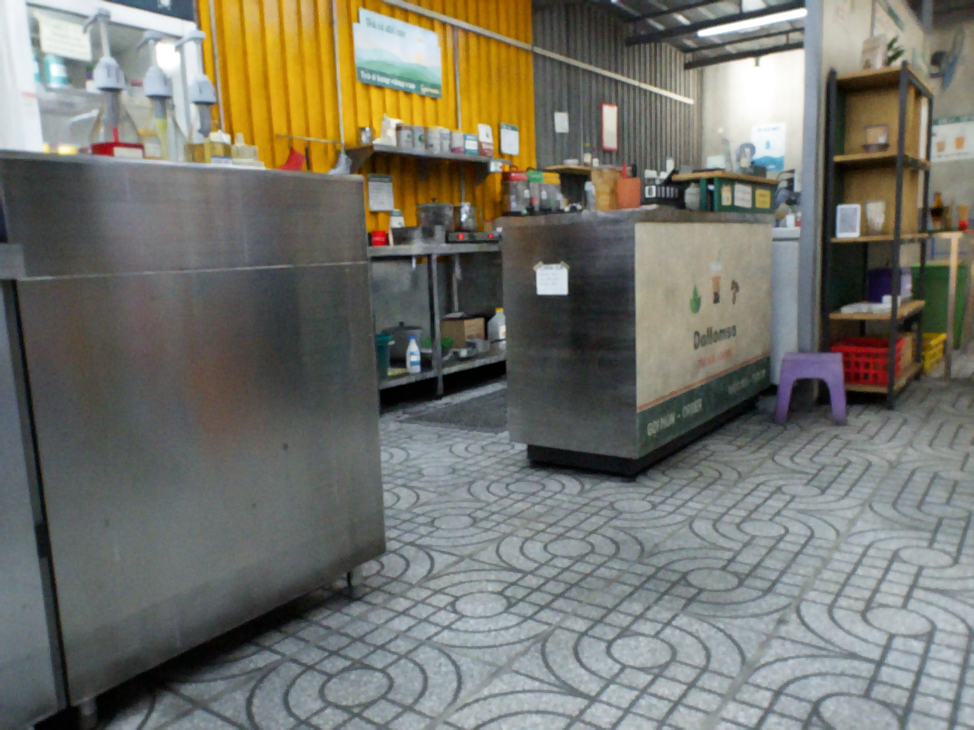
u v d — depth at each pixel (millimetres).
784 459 2870
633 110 7458
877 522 2207
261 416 1543
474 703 1404
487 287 5113
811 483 2578
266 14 3986
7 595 1173
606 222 2528
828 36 3565
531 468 2886
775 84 8281
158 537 1378
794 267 3875
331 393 1690
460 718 1361
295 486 1623
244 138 3946
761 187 3454
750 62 8398
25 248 1176
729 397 3299
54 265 1212
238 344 1490
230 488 1494
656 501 2460
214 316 1444
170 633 1408
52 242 1207
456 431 3529
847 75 3514
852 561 1950
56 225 1211
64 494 1242
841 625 1632
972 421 3329
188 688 1493
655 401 2679
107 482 1297
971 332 6048
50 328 1210
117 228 1289
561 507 2440
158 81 1385
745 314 3408
